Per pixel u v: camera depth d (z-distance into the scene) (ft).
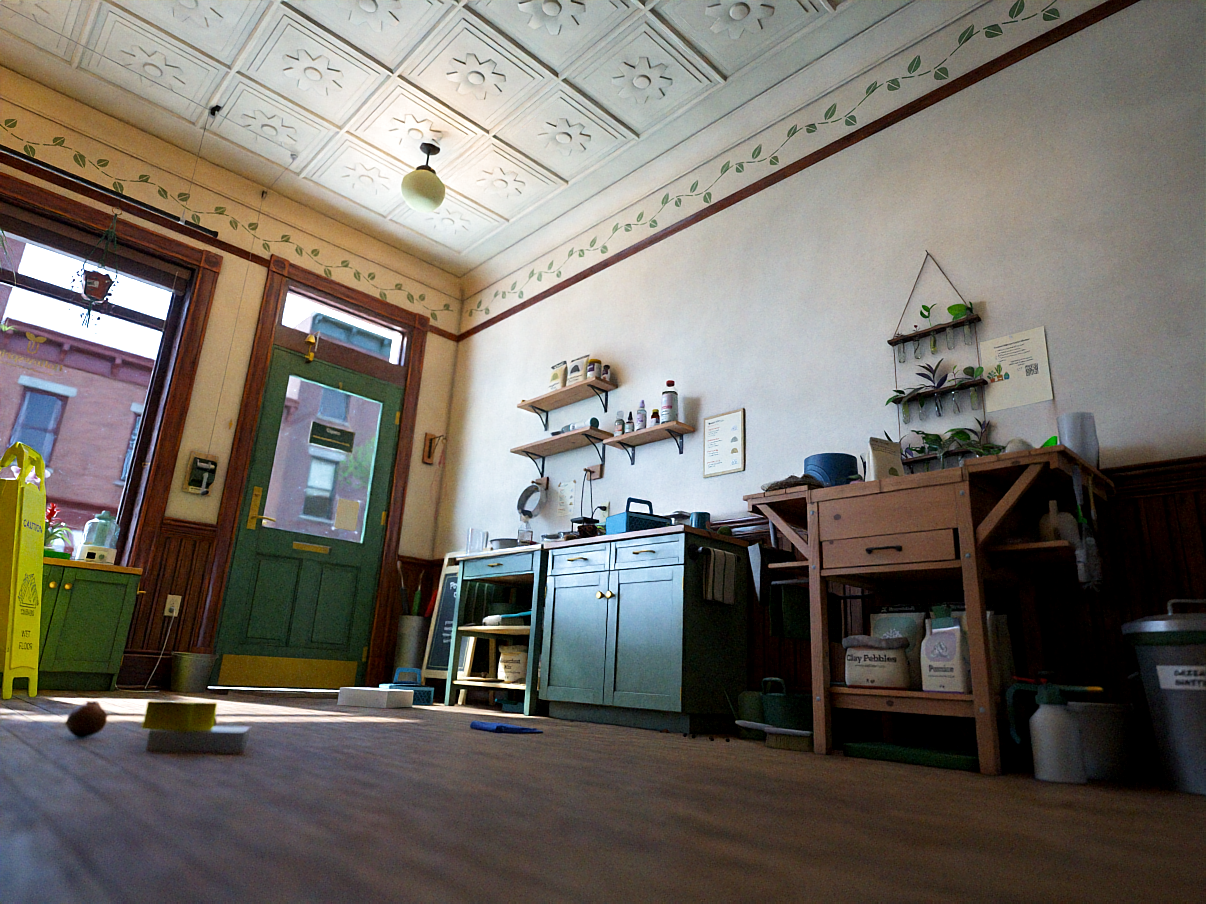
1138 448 7.669
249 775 4.147
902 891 2.488
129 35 11.954
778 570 9.254
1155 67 8.420
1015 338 8.834
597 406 14.225
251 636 14.312
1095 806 4.797
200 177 15.066
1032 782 6.001
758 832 3.344
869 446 8.461
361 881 2.263
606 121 13.267
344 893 2.132
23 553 9.325
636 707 9.764
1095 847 3.436
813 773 5.782
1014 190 9.273
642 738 8.224
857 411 10.138
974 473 7.099
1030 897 2.502
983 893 2.520
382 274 17.716
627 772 5.207
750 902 2.267
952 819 3.990
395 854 2.601
